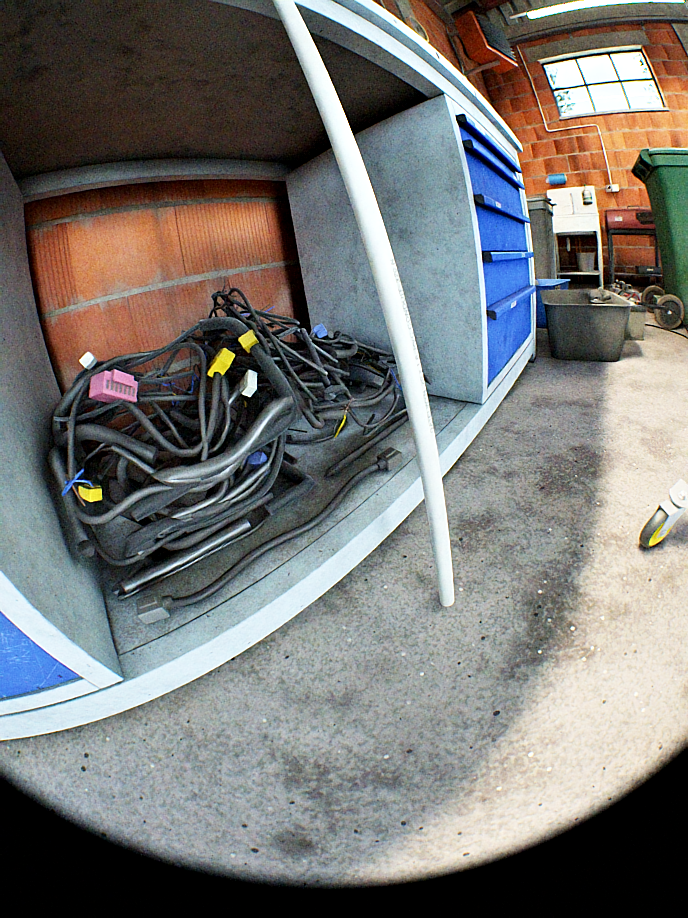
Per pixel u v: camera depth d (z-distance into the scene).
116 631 0.205
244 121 0.566
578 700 0.100
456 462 0.596
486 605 0.277
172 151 0.612
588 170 2.380
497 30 1.721
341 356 0.606
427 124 0.496
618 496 0.346
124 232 0.692
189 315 0.859
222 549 0.351
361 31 0.273
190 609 0.253
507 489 0.476
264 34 0.291
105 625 0.200
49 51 0.150
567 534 0.331
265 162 0.835
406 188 0.595
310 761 0.119
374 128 0.589
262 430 0.383
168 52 0.272
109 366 0.412
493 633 0.235
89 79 0.251
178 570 0.307
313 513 0.408
